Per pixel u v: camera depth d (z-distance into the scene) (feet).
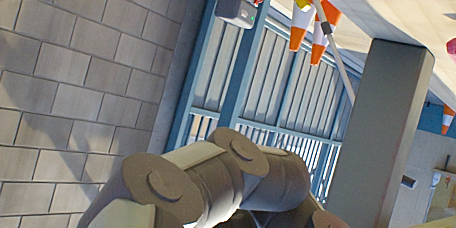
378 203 0.994
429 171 30.036
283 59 17.112
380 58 1.023
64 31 10.853
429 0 0.694
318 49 11.341
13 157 10.559
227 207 0.403
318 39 11.318
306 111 19.655
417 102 1.025
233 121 13.819
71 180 11.988
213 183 0.385
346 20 14.793
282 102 17.698
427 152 30.197
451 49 0.769
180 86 14.460
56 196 11.730
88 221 0.346
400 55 1.007
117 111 12.678
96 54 11.716
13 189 10.742
